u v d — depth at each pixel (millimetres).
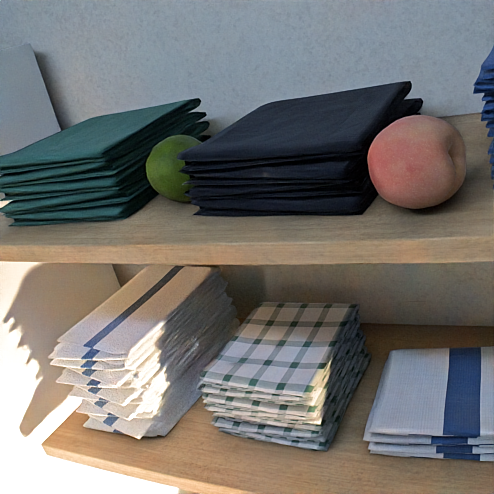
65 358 675
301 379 611
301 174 463
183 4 762
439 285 774
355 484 564
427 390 625
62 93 893
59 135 712
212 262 481
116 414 675
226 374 640
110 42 826
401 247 413
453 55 663
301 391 593
